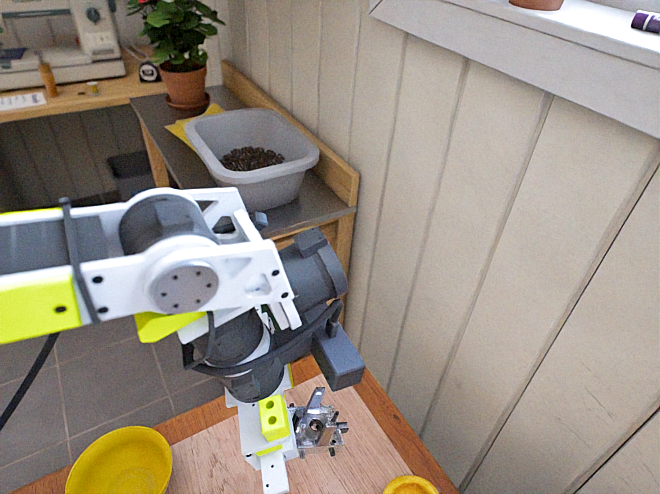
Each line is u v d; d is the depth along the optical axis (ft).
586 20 1.347
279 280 1.011
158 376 4.933
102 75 5.130
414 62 1.980
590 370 1.648
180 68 3.595
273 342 1.281
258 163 2.815
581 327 1.627
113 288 0.833
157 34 3.306
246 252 0.912
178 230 0.857
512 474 2.236
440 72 1.862
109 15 4.863
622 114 1.246
